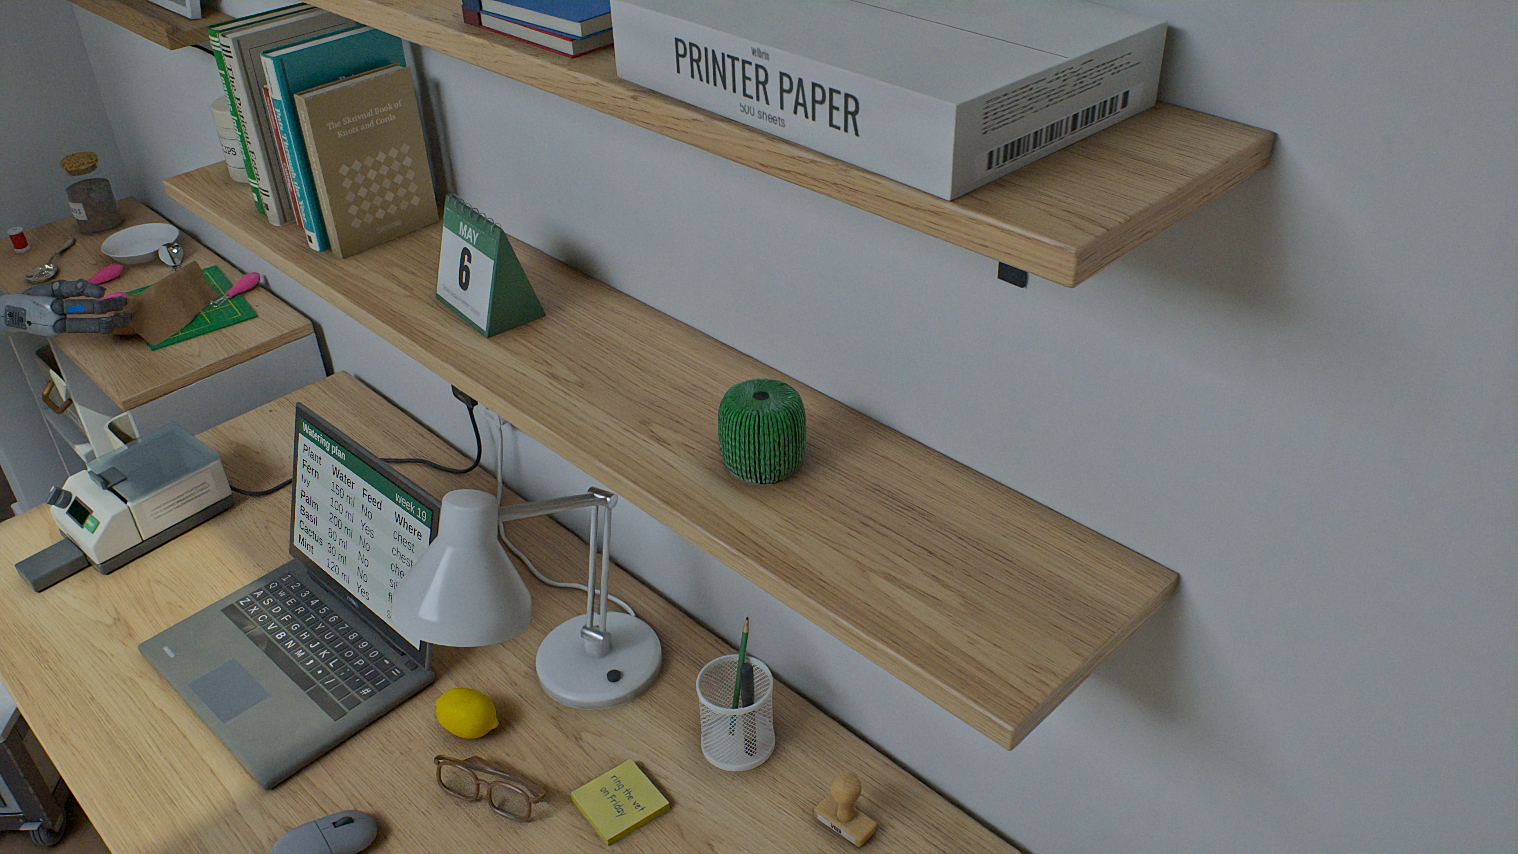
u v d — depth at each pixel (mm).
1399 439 778
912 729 1321
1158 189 680
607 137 1254
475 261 1273
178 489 1658
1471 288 705
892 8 785
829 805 1274
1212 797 1038
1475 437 741
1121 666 1049
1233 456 875
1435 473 770
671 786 1320
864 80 682
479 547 1156
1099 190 680
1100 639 898
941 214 678
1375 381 773
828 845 1253
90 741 1388
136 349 1993
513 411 1171
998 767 1239
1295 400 820
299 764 1340
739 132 769
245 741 1364
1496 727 814
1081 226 644
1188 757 1038
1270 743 965
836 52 715
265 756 1345
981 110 658
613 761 1350
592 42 899
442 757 1322
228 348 1987
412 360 1863
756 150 764
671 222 1238
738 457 1043
